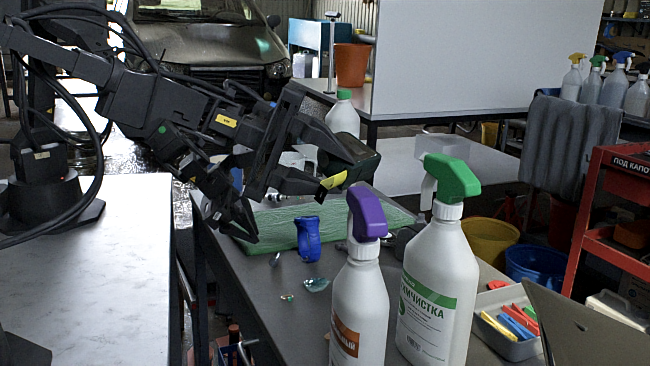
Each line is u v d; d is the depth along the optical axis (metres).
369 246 0.580
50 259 0.897
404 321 0.693
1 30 0.502
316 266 0.936
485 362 0.705
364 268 0.588
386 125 2.855
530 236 2.759
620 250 1.865
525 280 0.573
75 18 0.572
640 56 4.031
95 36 0.864
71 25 0.837
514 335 0.742
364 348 0.590
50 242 0.957
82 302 0.779
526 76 3.111
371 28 7.715
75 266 0.879
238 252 0.974
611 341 0.509
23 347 0.663
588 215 1.852
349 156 0.645
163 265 0.895
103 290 0.813
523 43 3.022
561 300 0.545
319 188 0.605
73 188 1.043
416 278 0.657
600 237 1.960
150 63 0.591
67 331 0.713
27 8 0.848
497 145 4.908
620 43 4.169
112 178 1.292
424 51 2.780
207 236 1.174
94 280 0.839
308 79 3.880
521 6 2.933
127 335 0.710
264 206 1.191
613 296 1.944
